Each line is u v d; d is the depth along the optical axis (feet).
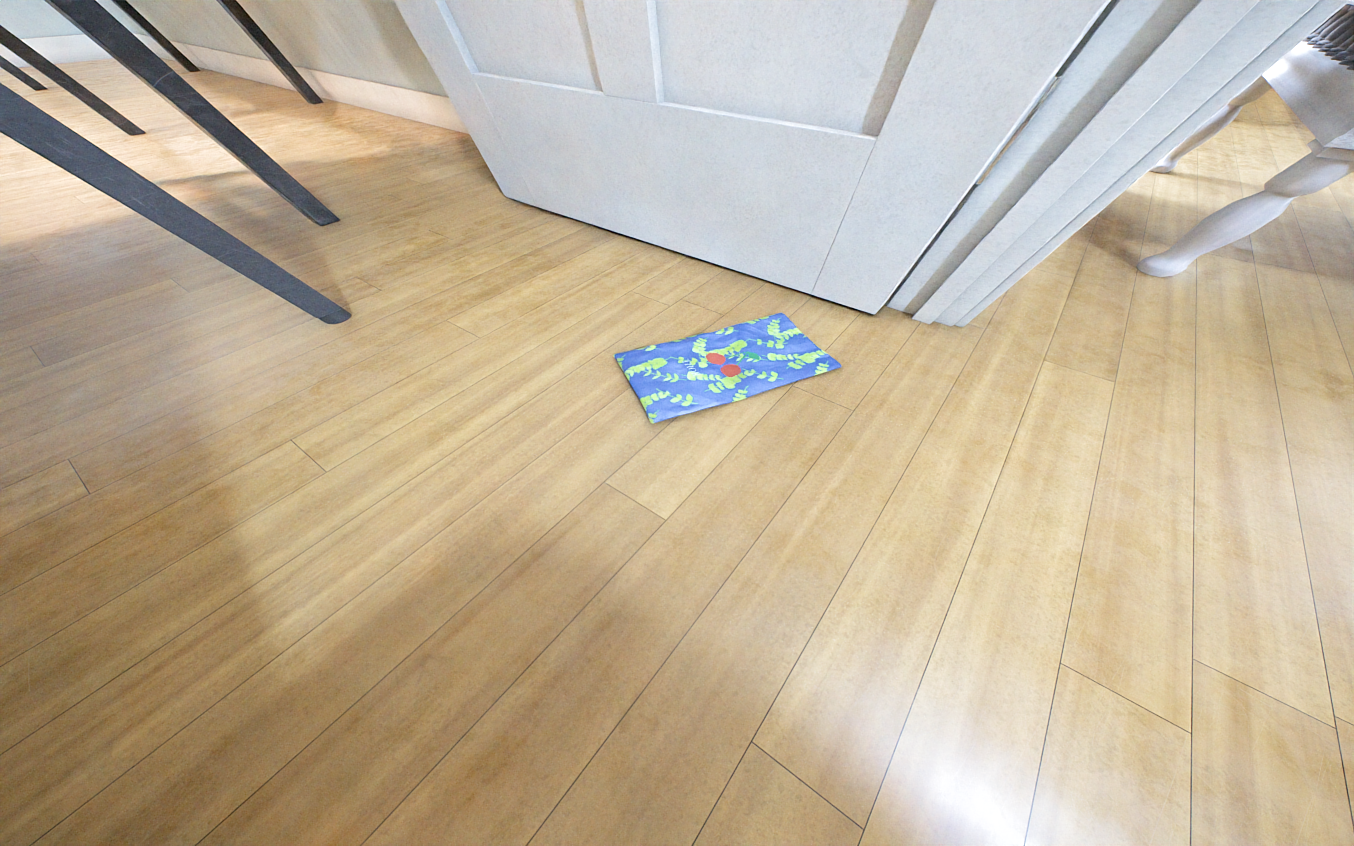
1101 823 0.698
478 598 0.944
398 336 1.591
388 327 1.629
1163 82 0.790
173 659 0.863
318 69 3.826
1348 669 0.847
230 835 0.690
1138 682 0.833
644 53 1.213
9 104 0.851
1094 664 0.854
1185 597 0.942
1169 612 0.921
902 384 1.409
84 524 1.068
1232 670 0.846
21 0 5.170
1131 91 0.821
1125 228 2.201
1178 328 1.616
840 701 0.812
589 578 0.973
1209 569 0.985
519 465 1.189
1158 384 1.407
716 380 1.378
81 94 3.068
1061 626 0.902
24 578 0.976
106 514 1.087
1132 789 0.726
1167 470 1.173
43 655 0.868
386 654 0.868
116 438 1.258
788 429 1.277
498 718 0.795
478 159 2.958
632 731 0.782
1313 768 0.745
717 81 1.203
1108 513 1.084
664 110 1.345
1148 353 1.515
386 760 0.754
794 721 0.791
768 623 0.907
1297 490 1.129
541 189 2.161
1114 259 1.979
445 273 1.903
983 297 1.435
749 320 1.656
